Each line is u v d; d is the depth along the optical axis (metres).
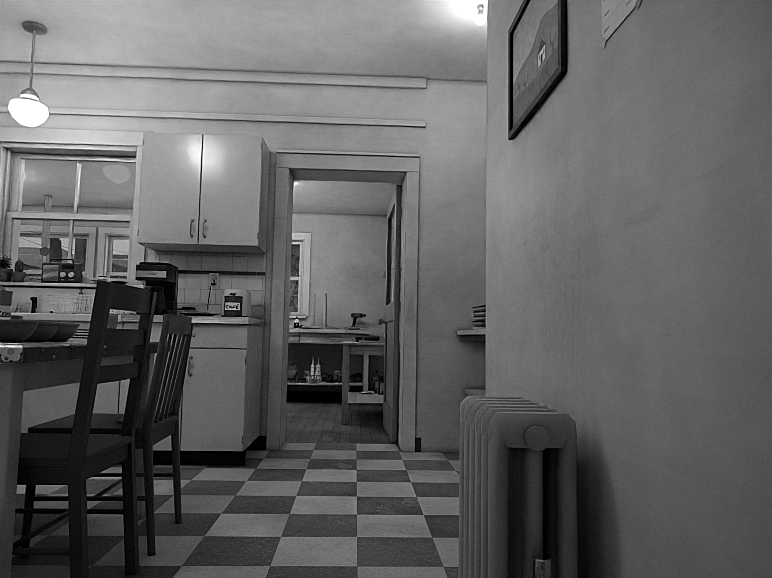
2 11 3.588
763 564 0.689
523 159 1.740
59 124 4.262
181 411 3.556
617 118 1.109
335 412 6.300
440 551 2.226
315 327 7.186
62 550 1.606
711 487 0.792
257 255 4.240
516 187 1.810
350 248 7.809
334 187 6.458
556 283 1.427
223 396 3.568
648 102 0.991
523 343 1.695
